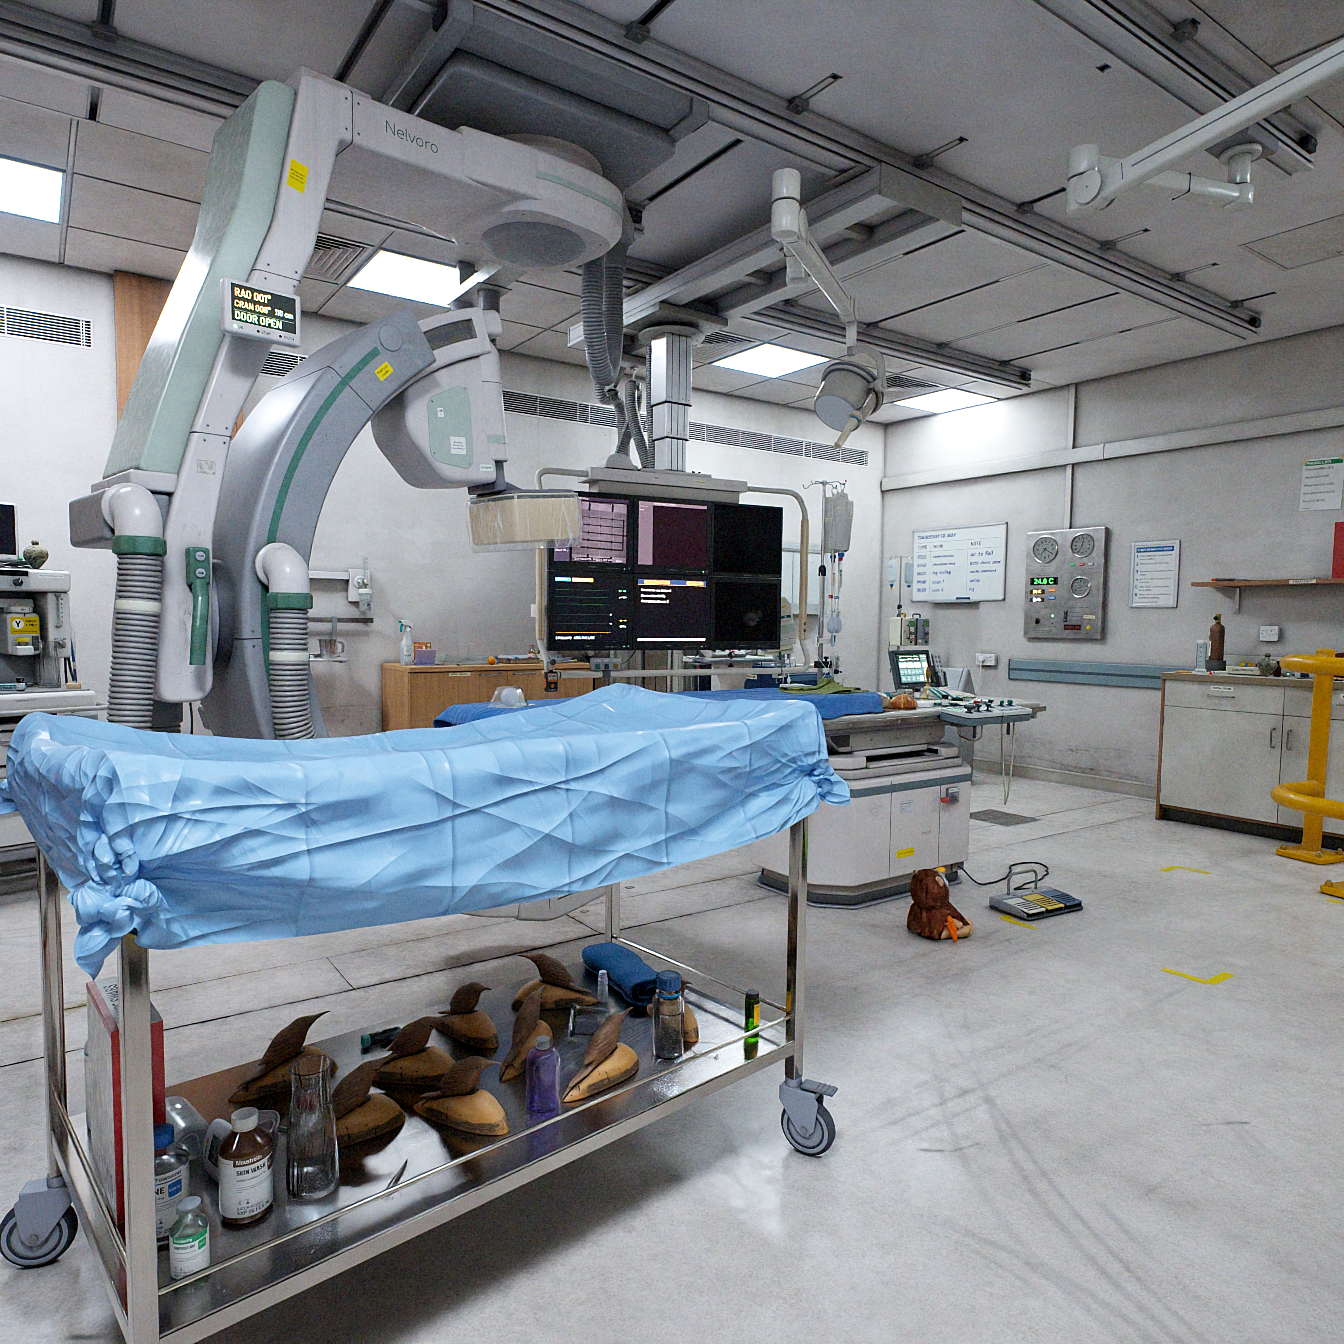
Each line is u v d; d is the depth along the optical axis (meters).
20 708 3.680
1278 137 3.007
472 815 1.394
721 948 3.276
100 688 4.689
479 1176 1.502
